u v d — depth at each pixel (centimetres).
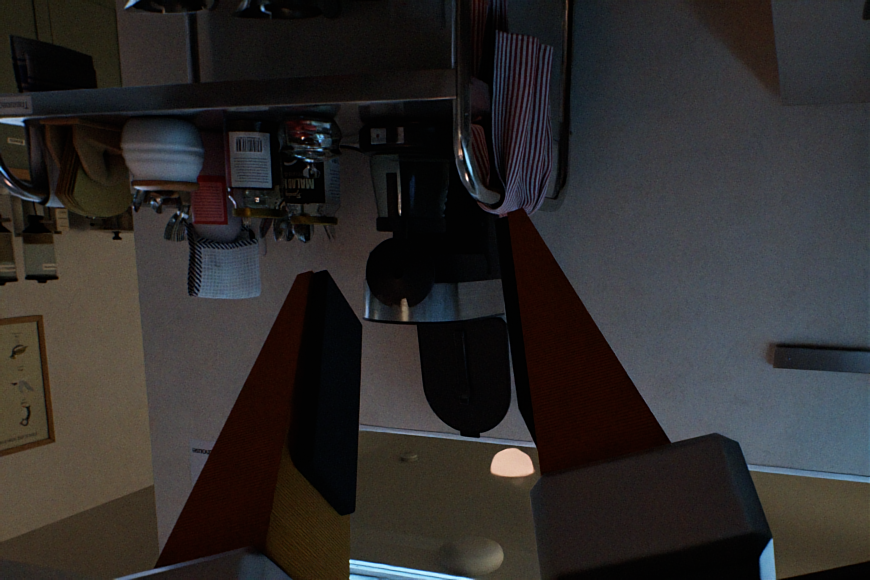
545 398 7.8
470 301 133.9
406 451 530.1
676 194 148.3
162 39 179.3
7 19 297.3
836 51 98.0
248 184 127.7
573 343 8.2
